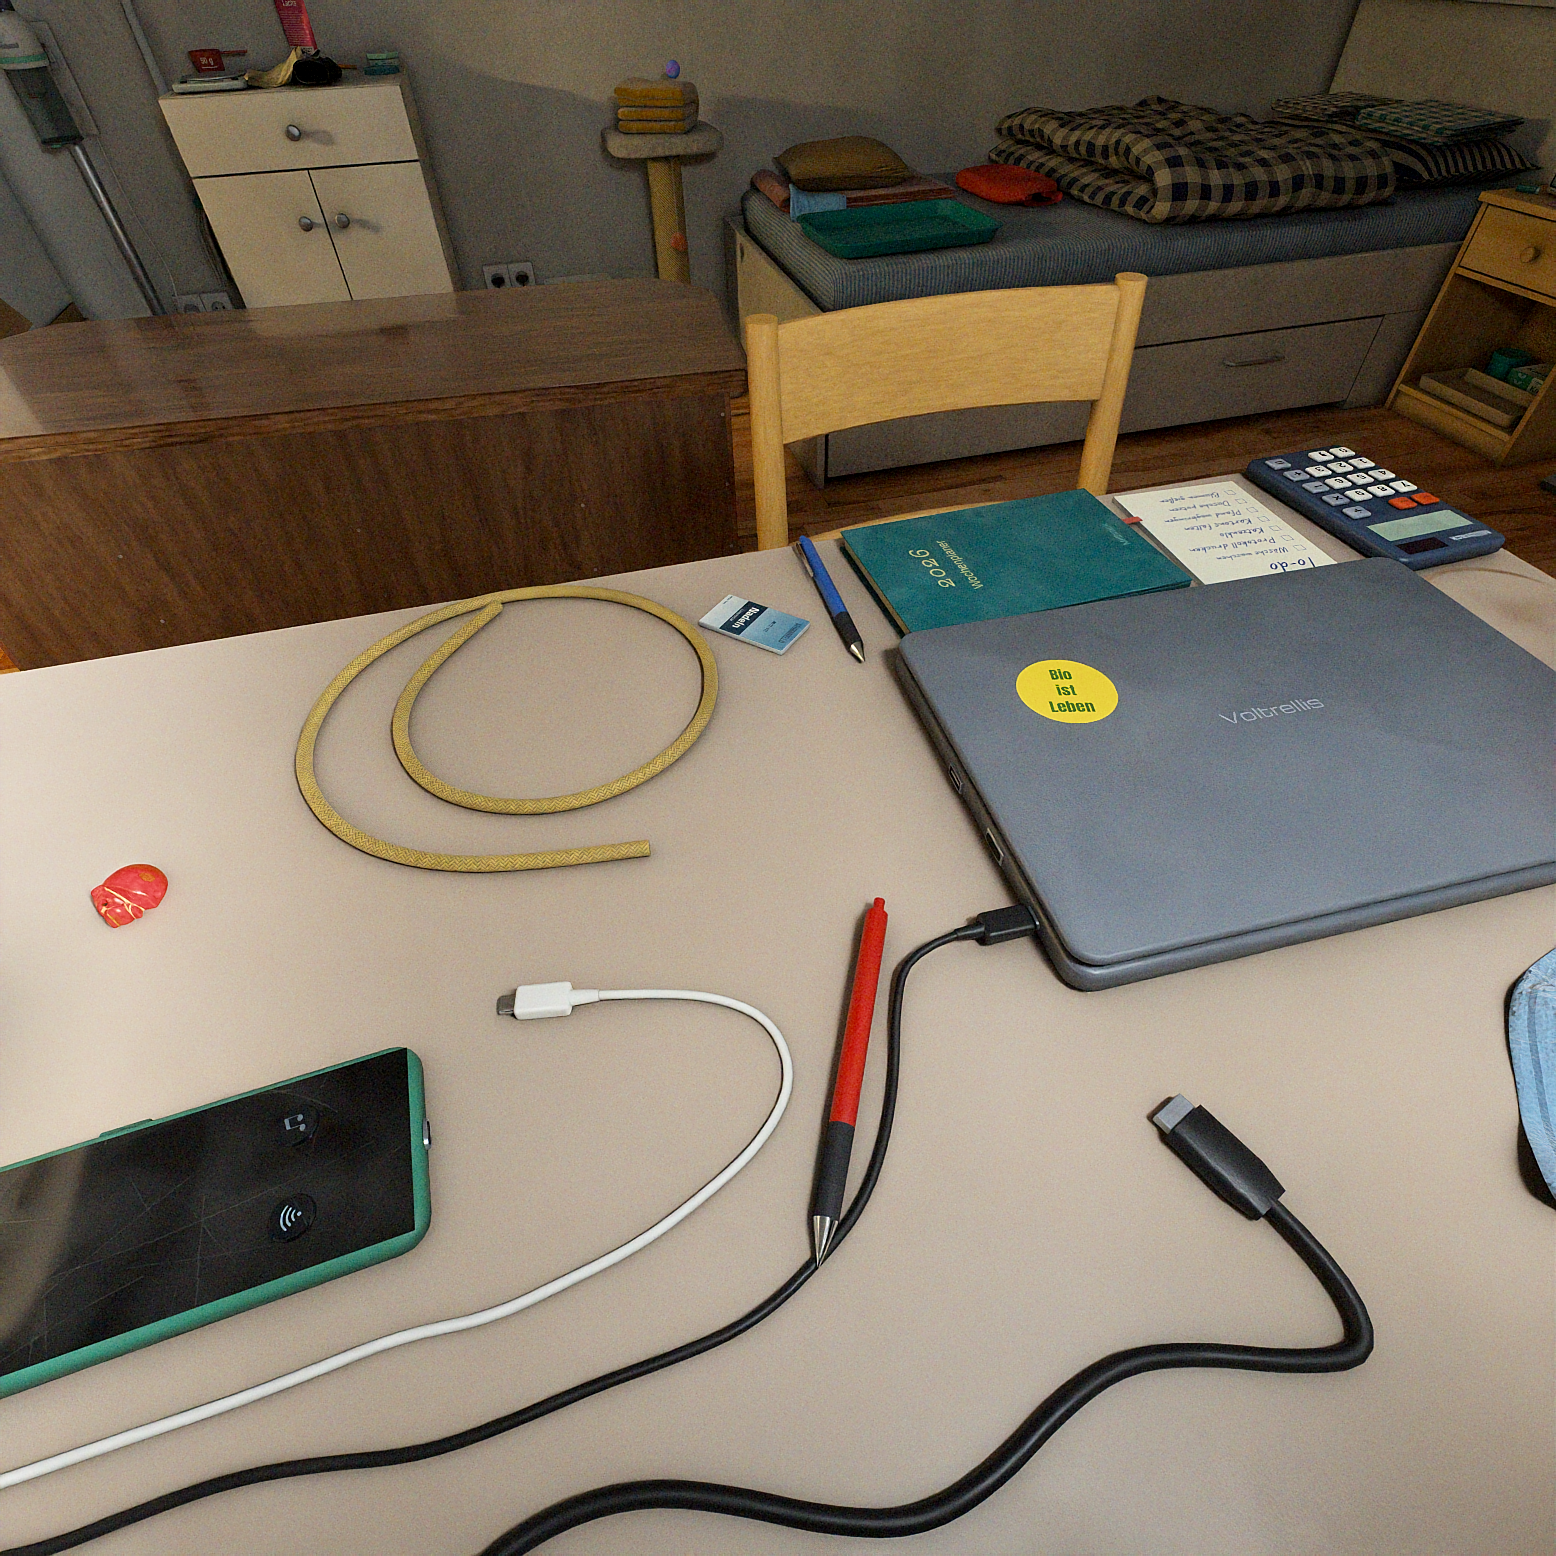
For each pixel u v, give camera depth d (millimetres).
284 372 1324
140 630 1410
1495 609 513
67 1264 268
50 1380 252
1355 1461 235
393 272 2119
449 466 1316
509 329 1441
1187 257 2070
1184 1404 245
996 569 531
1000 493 2154
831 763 433
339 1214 277
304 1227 273
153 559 1331
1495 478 2152
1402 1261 269
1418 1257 270
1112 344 720
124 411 1229
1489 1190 283
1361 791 378
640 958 354
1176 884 344
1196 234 2051
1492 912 360
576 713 464
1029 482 2192
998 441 2231
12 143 2066
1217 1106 305
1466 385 2362
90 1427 247
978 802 393
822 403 697
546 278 2560
